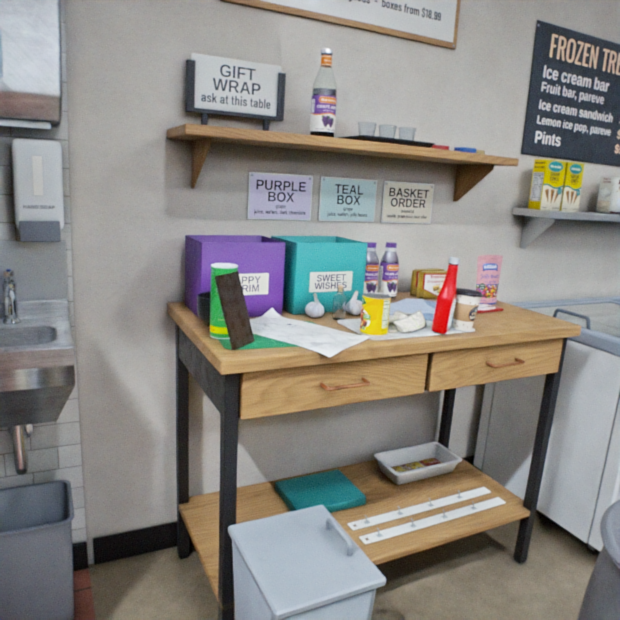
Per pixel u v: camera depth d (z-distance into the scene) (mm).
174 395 1796
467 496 1946
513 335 1584
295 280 1608
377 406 2192
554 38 2155
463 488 2004
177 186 1645
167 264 1686
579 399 1938
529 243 2299
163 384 1770
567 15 2169
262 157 1742
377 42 1825
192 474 1893
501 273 2330
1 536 1383
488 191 2193
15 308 1456
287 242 1636
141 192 1602
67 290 1562
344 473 2066
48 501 1631
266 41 1660
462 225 2173
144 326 1699
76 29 1426
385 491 1958
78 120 1481
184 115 1605
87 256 1575
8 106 1302
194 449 1874
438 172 2061
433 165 2044
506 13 2033
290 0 1650
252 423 1953
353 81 1820
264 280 1567
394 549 1640
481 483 2045
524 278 2401
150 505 1848
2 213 1444
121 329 1669
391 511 1836
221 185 1704
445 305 1473
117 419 1728
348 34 1773
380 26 1803
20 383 1268
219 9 1577
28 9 1255
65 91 1443
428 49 1919
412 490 1973
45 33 1282
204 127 1407
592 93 2321
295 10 1664
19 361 1254
